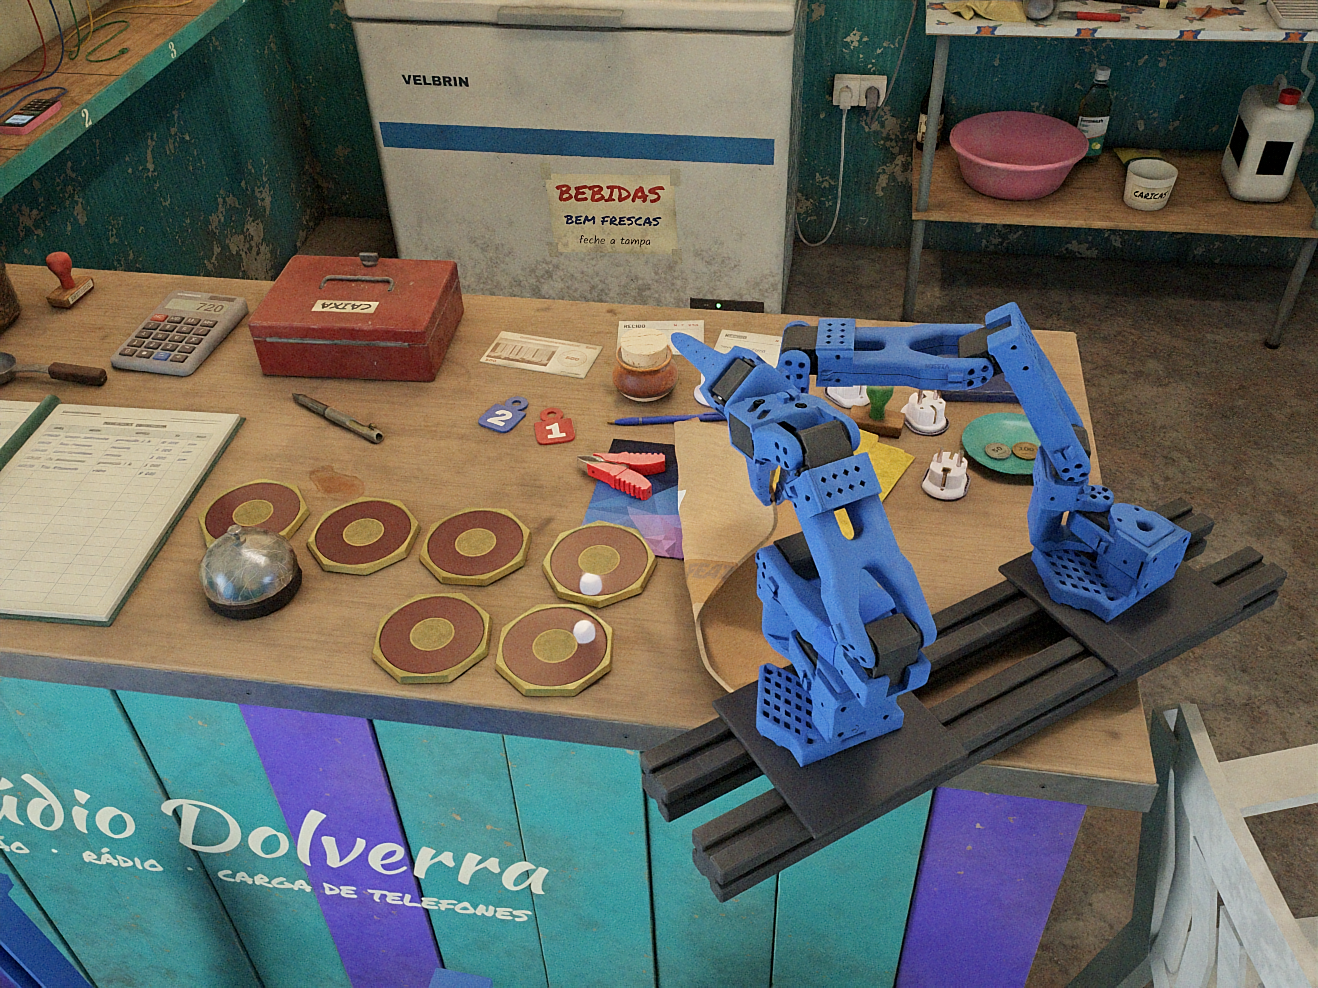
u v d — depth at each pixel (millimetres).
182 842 1252
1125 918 1769
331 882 1258
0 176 1835
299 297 1324
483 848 1171
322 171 3451
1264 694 2079
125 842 1274
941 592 1045
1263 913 874
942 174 2935
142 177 2627
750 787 1032
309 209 3436
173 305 1418
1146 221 2722
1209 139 2973
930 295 3108
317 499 1167
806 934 1167
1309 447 2587
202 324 1383
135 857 1292
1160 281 3123
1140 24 2447
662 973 1276
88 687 1092
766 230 2703
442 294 1327
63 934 1459
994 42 2905
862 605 798
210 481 1193
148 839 1261
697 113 2549
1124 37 2442
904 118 3064
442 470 1195
